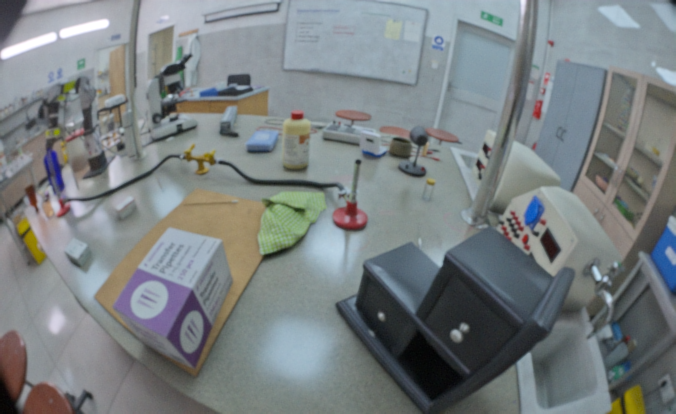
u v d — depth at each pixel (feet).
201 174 2.271
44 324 1.821
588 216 1.317
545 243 1.276
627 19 1.853
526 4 1.004
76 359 1.878
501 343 0.572
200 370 0.864
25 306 1.637
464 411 0.830
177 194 1.947
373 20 9.172
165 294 0.819
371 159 2.938
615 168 3.356
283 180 2.232
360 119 7.661
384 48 9.874
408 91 10.858
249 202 1.953
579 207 1.403
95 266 1.105
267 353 1.026
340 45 10.125
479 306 0.631
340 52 10.324
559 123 6.007
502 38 8.441
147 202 1.791
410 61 9.988
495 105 10.460
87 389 1.589
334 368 1.015
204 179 2.198
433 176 2.785
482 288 0.604
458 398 0.653
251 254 1.510
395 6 8.578
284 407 0.821
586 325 1.140
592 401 0.629
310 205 1.992
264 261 1.500
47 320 1.954
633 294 2.876
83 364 1.912
